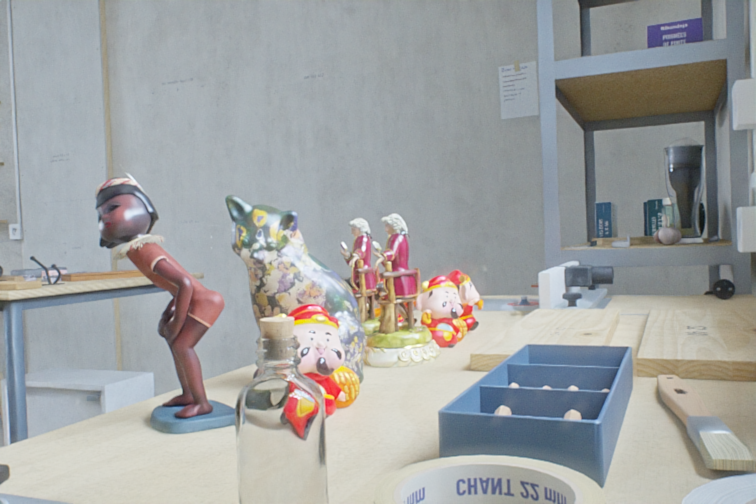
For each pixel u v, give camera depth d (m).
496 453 0.381
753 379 0.594
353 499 0.361
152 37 3.454
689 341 0.706
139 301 3.541
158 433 0.504
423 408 0.547
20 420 1.581
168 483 0.397
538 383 0.534
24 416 1.592
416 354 0.732
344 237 3.088
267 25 3.201
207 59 3.334
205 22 3.331
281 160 3.197
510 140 2.792
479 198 2.848
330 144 3.099
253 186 3.259
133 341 3.565
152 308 3.511
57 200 3.667
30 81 3.712
